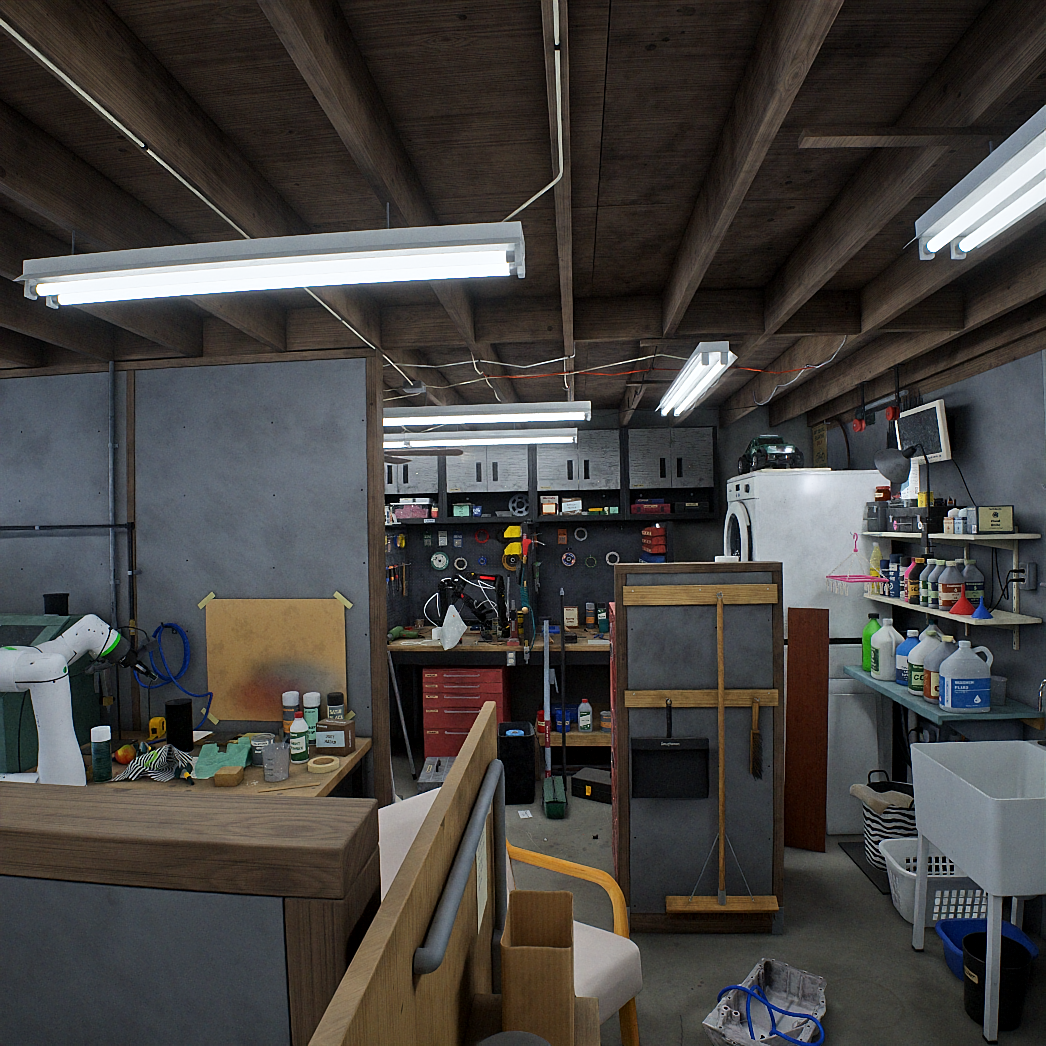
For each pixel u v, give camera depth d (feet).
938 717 8.670
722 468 17.661
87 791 1.802
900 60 4.214
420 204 5.817
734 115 4.688
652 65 4.326
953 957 7.857
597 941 6.912
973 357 9.951
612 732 10.618
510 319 8.944
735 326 8.715
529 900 2.480
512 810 13.411
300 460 9.146
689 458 16.661
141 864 1.525
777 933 9.003
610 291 8.776
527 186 5.963
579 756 16.534
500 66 4.323
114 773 7.603
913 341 9.853
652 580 9.177
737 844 9.068
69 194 5.052
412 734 18.270
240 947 1.515
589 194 6.129
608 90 4.595
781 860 9.011
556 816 12.963
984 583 9.964
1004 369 9.339
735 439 17.638
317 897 1.492
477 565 18.085
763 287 8.651
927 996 7.538
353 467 9.087
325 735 8.321
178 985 1.528
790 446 12.949
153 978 1.533
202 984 1.523
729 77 4.444
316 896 1.492
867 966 8.181
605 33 4.021
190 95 4.483
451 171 5.673
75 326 8.608
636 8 3.807
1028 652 8.917
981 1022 6.975
